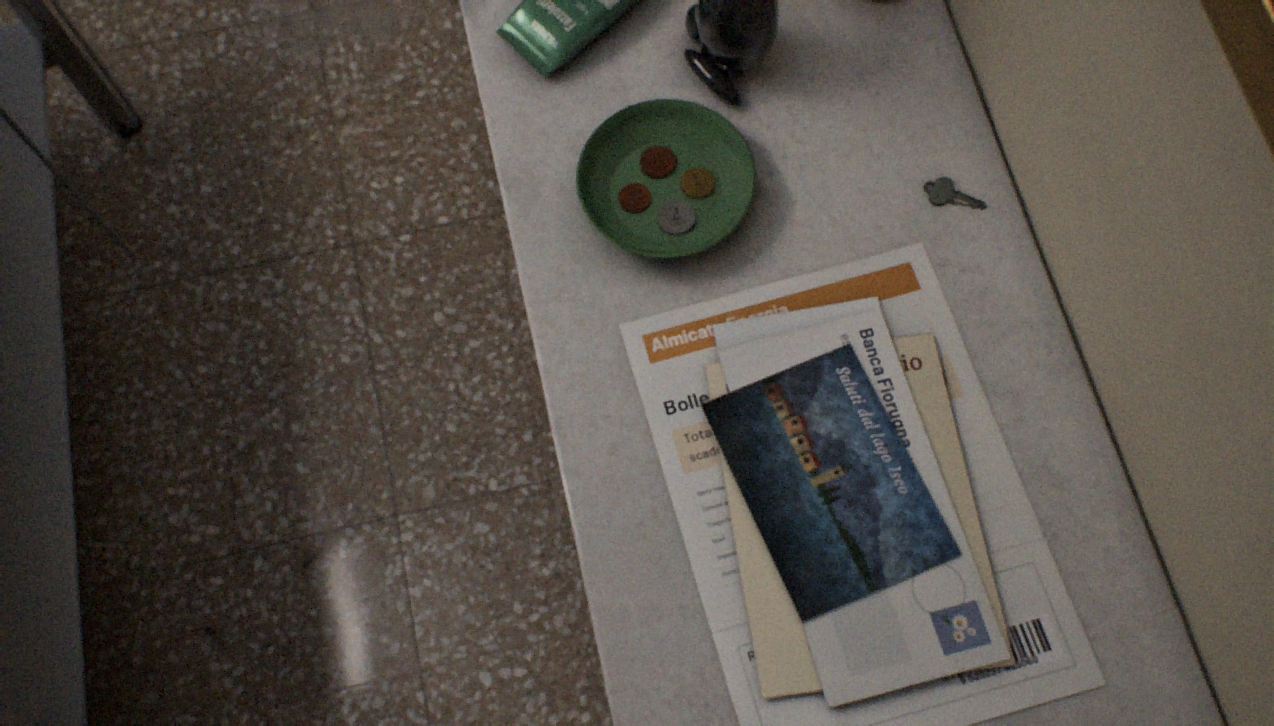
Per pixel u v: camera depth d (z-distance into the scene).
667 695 0.740
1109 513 0.772
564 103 0.887
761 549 0.763
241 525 1.628
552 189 0.863
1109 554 0.763
